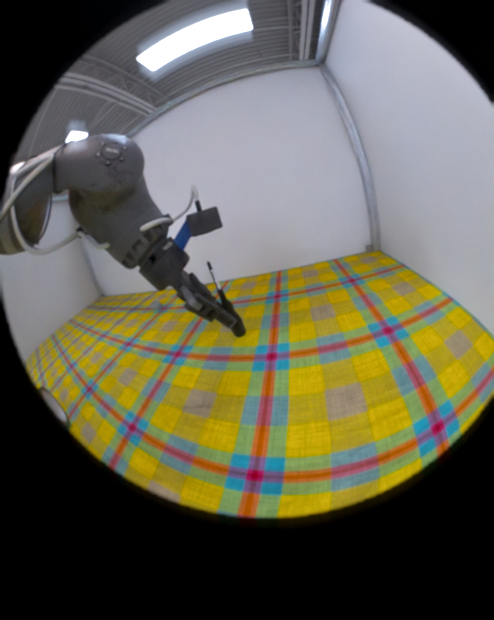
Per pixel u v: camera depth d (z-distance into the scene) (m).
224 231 0.657
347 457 0.061
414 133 0.216
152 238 0.182
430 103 0.115
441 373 0.096
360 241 0.612
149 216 0.180
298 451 0.090
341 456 0.065
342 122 0.489
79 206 0.106
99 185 0.104
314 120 0.502
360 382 0.167
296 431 0.122
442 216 0.223
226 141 0.557
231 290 0.602
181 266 0.212
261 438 0.118
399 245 0.439
